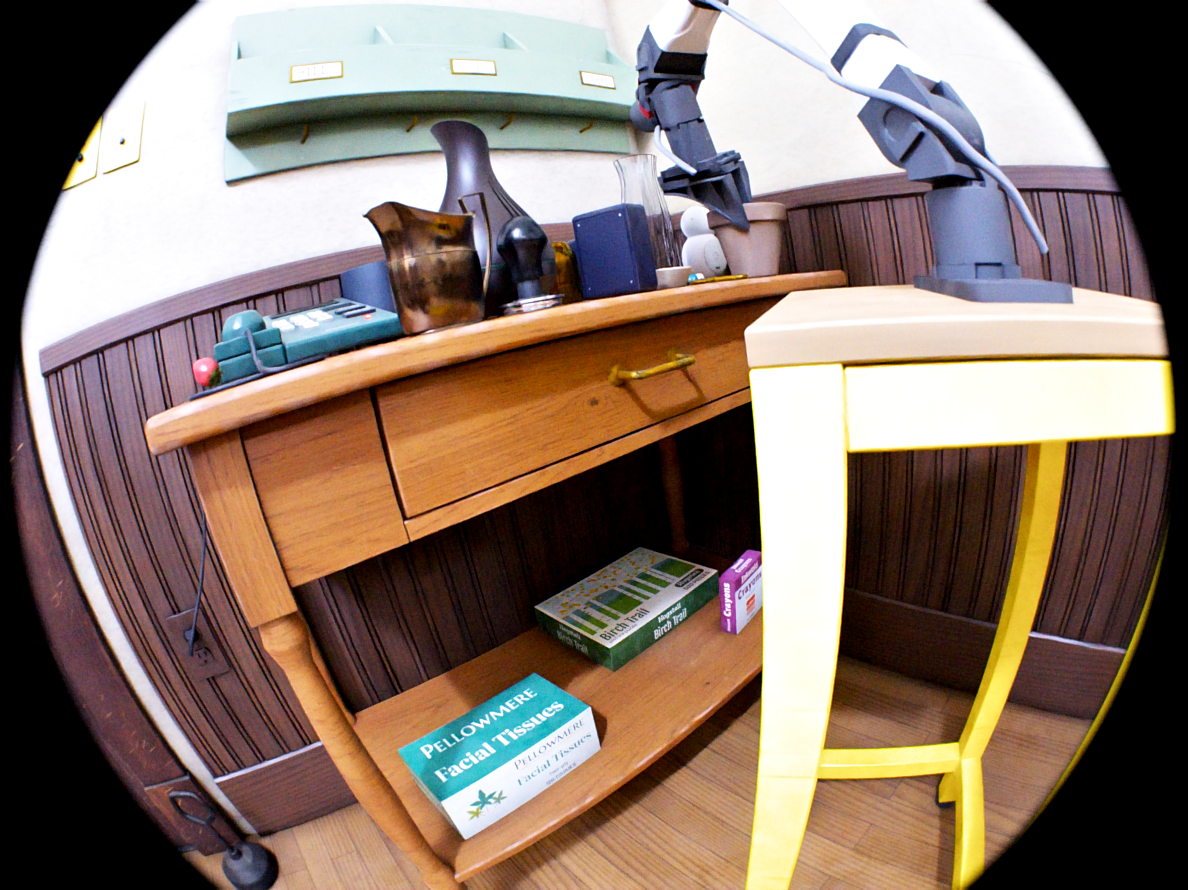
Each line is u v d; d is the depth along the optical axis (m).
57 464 0.431
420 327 0.404
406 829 0.383
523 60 0.740
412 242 0.384
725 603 0.811
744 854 0.575
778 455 0.204
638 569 0.992
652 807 0.711
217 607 0.608
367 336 0.455
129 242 0.477
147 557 0.534
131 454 0.515
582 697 0.733
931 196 0.261
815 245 0.805
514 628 0.951
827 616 0.213
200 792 0.537
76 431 0.448
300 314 0.525
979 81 0.464
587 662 0.817
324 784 0.705
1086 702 0.494
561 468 0.466
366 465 0.358
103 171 0.411
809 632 0.219
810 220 0.795
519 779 0.531
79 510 0.455
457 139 0.535
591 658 0.821
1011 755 0.534
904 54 0.247
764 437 0.204
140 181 0.466
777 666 0.231
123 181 0.445
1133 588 0.432
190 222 0.540
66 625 0.415
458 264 0.413
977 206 0.232
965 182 0.237
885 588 0.863
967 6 0.404
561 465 0.465
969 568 0.711
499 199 0.553
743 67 0.776
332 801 0.712
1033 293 0.183
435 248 0.396
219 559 0.614
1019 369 0.152
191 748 0.560
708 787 0.731
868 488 0.853
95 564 0.470
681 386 0.548
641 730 0.645
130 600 0.509
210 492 0.280
